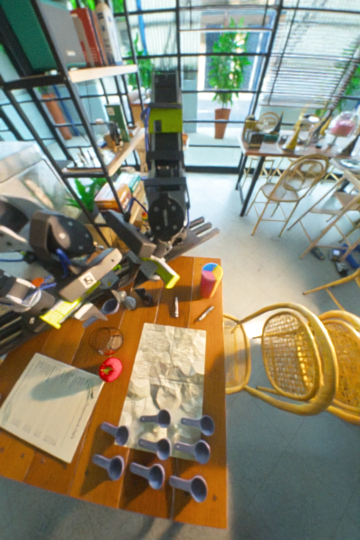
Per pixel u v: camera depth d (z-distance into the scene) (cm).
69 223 21.1
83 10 62.5
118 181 126.6
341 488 73.5
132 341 48.6
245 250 167.2
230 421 91.3
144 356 46.1
